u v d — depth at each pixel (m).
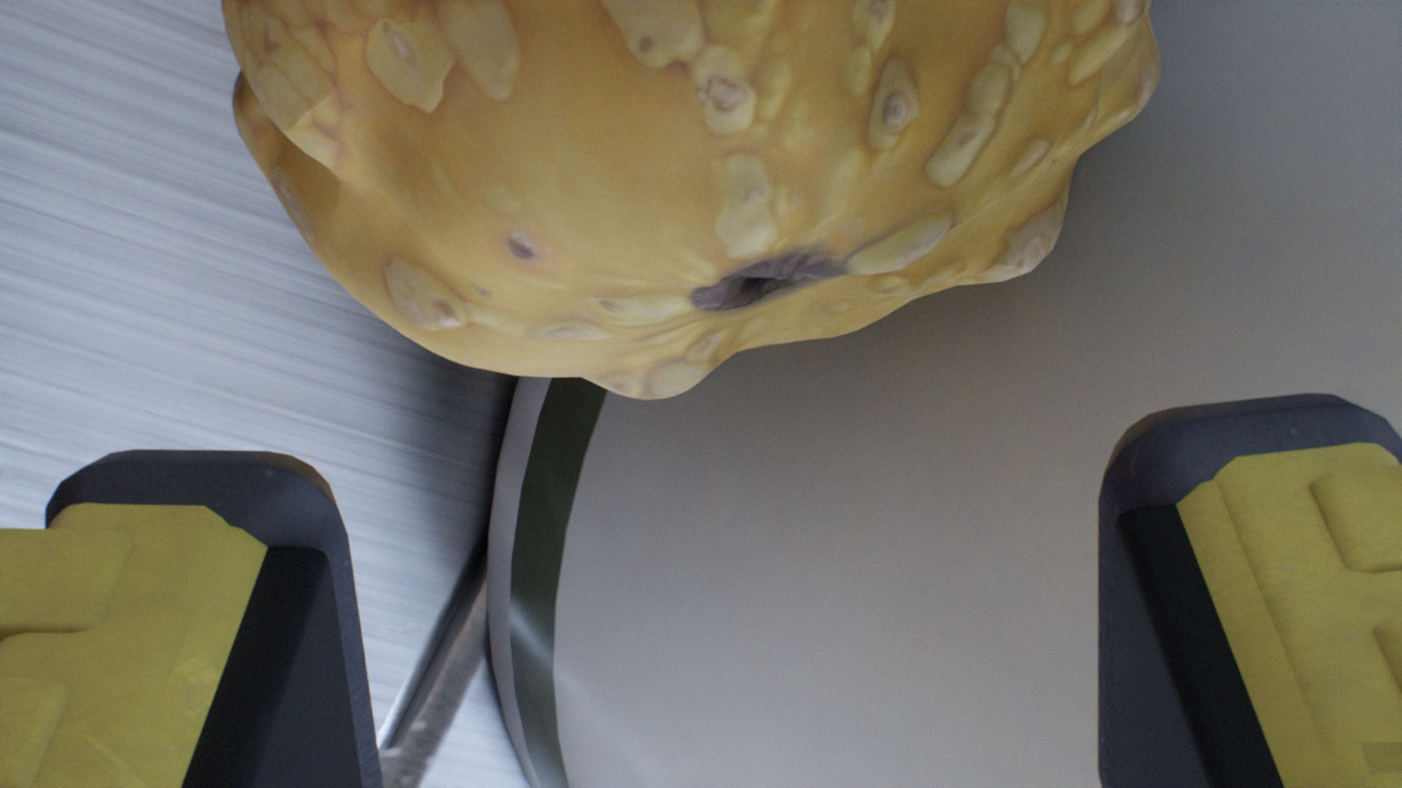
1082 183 0.257
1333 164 0.247
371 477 0.292
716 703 0.270
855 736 0.255
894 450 0.257
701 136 0.206
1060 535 0.242
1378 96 0.252
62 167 0.263
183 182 0.269
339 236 0.227
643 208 0.209
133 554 0.154
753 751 0.266
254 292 0.277
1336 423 0.157
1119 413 0.243
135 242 0.269
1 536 0.155
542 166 0.208
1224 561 0.151
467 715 0.309
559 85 0.205
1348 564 0.148
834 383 0.263
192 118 0.267
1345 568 0.148
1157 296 0.247
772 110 0.205
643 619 0.278
